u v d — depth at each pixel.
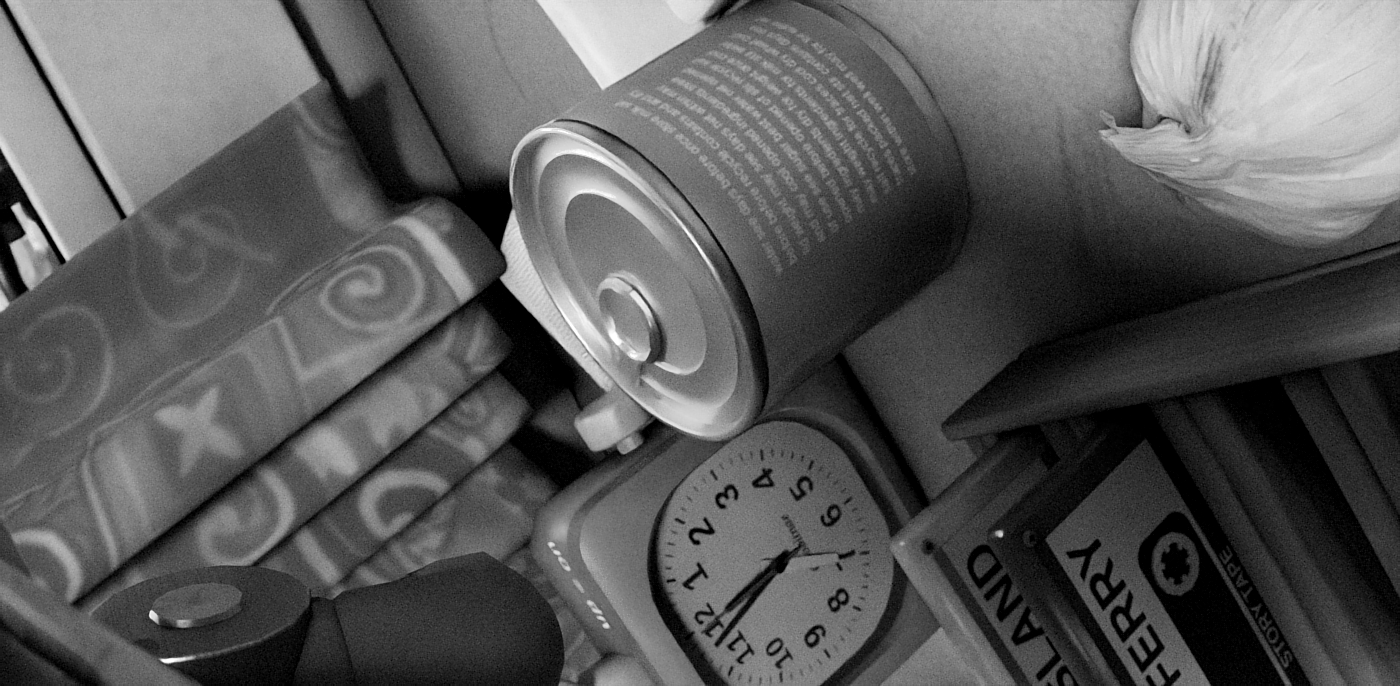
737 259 0.278
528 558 0.550
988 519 0.286
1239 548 0.261
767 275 0.282
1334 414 0.224
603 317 0.330
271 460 0.428
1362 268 0.229
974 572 0.282
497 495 0.512
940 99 0.304
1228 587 0.266
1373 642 0.251
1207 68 0.194
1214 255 0.267
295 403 0.394
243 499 0.422
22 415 0.423
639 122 0.287
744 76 0.295
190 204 0.438
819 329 0.296
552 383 0.563
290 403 0.393
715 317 0.292
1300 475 0.250
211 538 0.415
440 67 0.496
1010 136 0.294
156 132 0.459
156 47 0.456
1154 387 0.250
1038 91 0.280
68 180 0.452
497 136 0.491
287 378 0.395
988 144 0.300
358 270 0.417
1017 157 0.296
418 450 0.475
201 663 0.091
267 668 0.094
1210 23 0.194
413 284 0.414
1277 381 0.252
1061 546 0.251
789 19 0.309
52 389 0.427
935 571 0.279
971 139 0.304
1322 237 0.202
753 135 0.287
